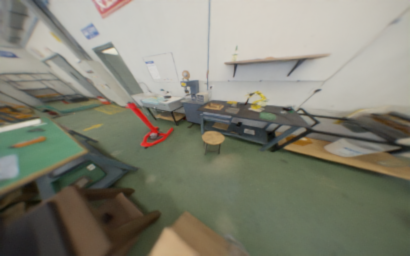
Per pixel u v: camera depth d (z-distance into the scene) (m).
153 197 0.879
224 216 0.747
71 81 4.474
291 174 1.031
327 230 0.665
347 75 0.806
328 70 0.829
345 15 0.614
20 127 0.913
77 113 3.026
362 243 0.611
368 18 0.591
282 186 0.927
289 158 1.219
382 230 0.657
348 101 0.931
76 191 0.496
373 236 0.635
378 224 0.683
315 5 0.630
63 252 0.304
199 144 1.515
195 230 0.511
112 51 3.465
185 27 1.017
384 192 0.856
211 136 1.081
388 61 0.676
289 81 0.992
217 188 0.930
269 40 0.837
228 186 0.943
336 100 0.963
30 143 0.674
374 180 0.949
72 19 1.575
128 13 1.146
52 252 0.304
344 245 0.607
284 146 1.116
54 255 0.299
